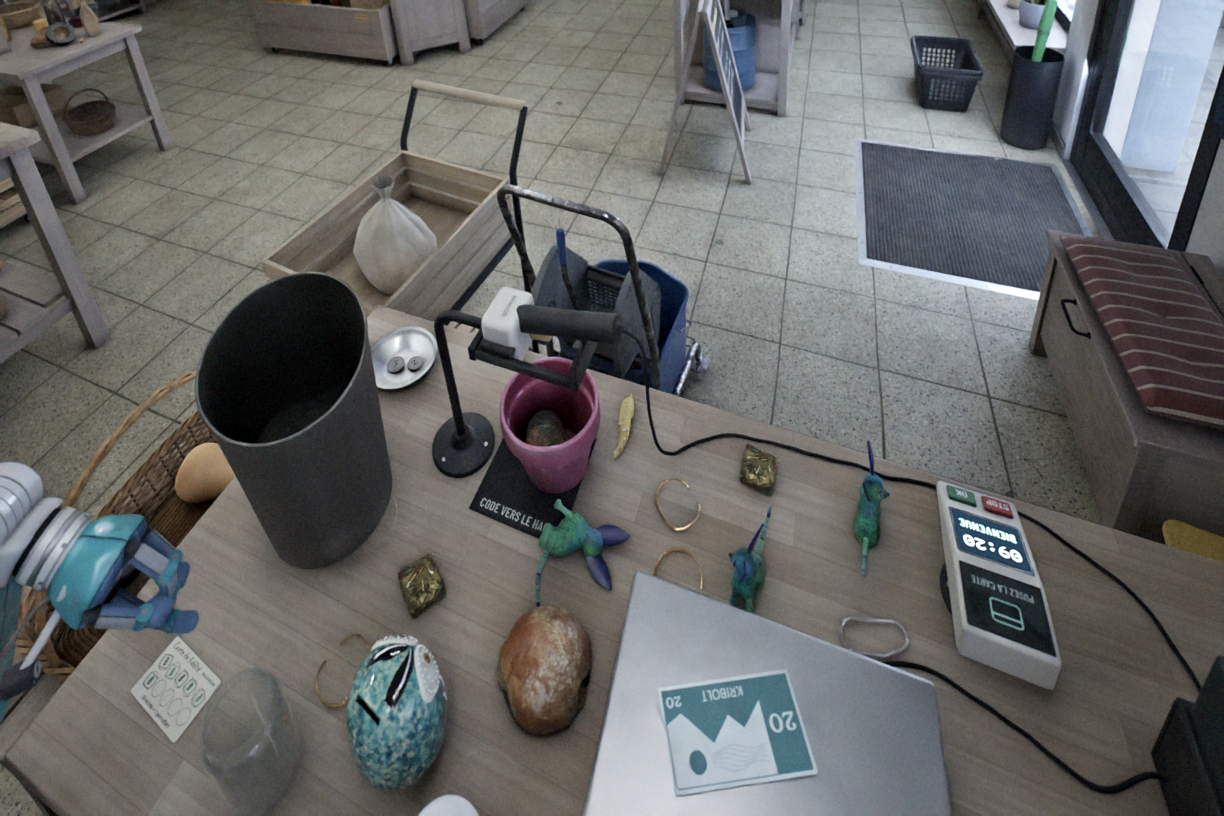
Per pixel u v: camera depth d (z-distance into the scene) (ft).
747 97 11.452
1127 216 7.646
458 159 10.886
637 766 1.888
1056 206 8.583
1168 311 5.107
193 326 7.908
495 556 2.706
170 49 16.919
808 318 7.258
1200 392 4.465
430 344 3.701
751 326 7.221
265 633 2.524
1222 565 2.472
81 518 2.054
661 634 2.168
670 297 6.341
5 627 2.055
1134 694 2.165
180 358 7.469
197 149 11.930
